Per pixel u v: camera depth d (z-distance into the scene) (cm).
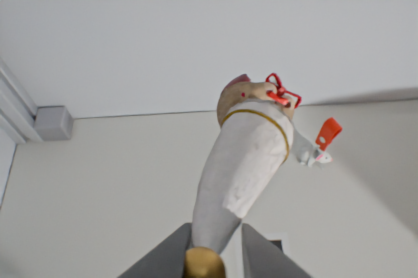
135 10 37.4
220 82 48.1
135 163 49.6
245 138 14.3
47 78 45.8
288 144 15.2
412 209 44.9
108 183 48.2
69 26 38.8
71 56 42.7
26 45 40.9
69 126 51.7
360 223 44.2
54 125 49.0
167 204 46.4
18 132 49.7
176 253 10.5
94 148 51.1
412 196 45.7
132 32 39.9
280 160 15.1
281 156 15.1
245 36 41.2
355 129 51.1
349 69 47.0
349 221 44.4
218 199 12.4
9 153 49.9
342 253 42.5
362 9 38.6
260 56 44.1
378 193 46.1
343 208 45.3
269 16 38.8
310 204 45.7
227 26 39.8
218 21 39.1
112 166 49.5
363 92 51.4
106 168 49.4
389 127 51.1
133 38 40.7
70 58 43.0
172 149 50.5
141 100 50.7
